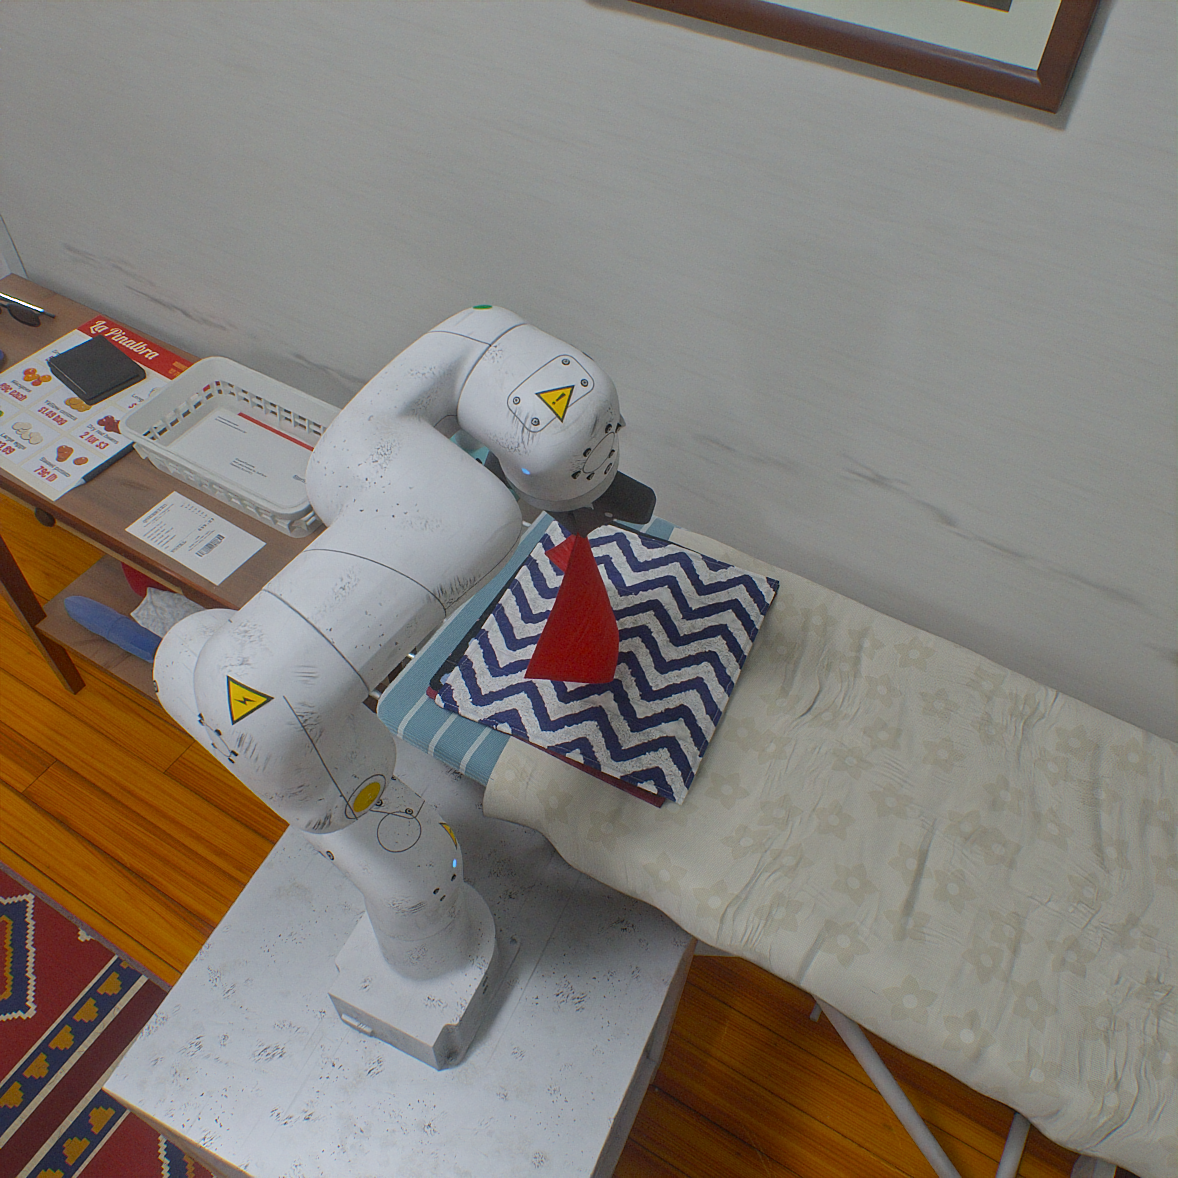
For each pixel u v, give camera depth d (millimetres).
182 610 1800
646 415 1107
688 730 922
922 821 883
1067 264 767
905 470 974
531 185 982
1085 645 1000
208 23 1059
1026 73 682
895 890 841
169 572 1199
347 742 560
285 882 1008
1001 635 1049
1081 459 869
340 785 564
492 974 916
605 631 906
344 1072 896
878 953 804
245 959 958
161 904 1736
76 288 1565
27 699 1993
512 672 960
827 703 959
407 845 735
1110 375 807
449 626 1008
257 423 1360
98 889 1749
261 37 1034
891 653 998
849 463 1005
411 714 941
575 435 568
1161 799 903
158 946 1689
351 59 993
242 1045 908
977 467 930
